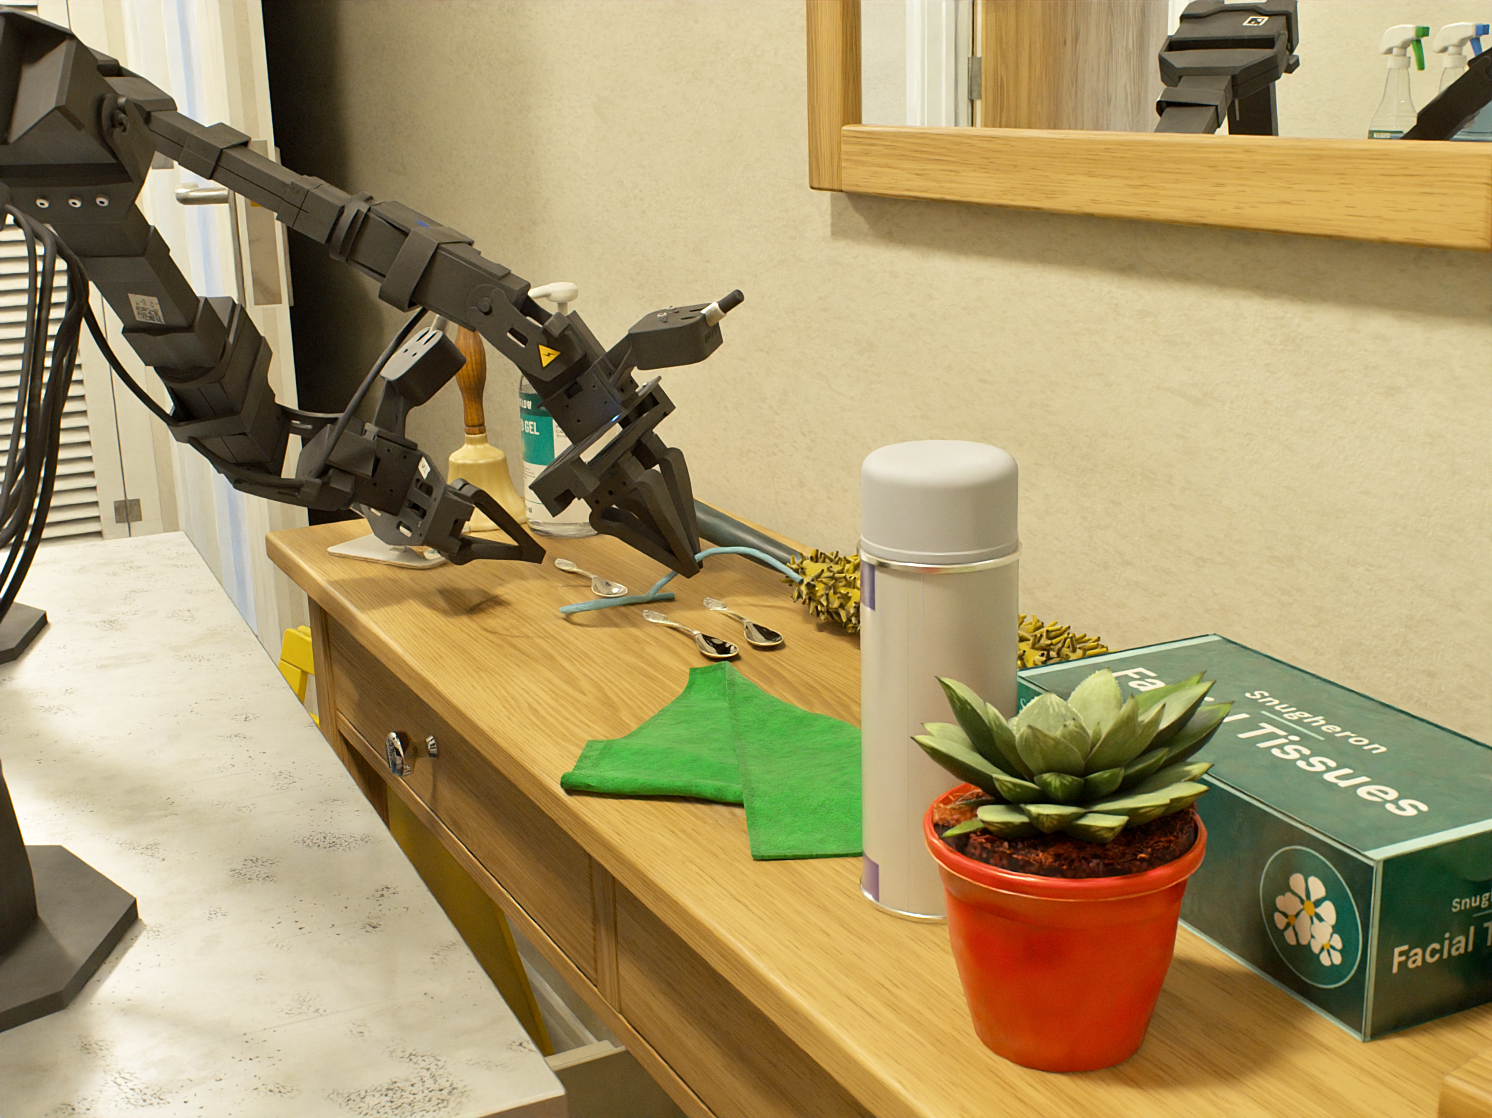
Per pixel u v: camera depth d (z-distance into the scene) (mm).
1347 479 877
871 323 1247
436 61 1967
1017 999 622
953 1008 677
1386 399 848
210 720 1077
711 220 1439
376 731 1295
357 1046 712
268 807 947
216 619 1279
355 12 2204
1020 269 1087
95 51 1148
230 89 1918
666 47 1466
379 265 1118
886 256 1217
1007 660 727
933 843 628
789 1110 767
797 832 826
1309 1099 612
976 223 1120
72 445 3939
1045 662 946
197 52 3515
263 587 2436
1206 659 840
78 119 851
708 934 751
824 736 923
